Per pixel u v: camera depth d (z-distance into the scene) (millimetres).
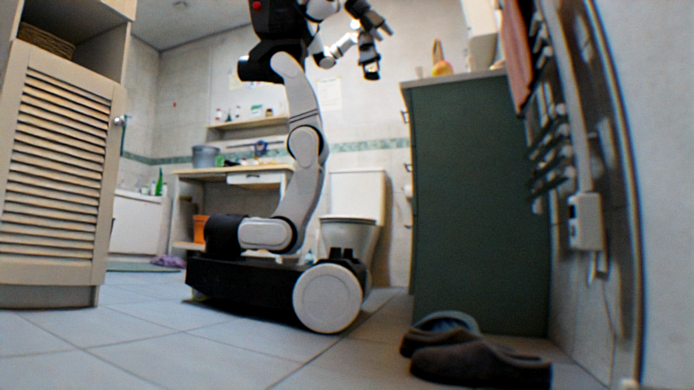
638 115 299
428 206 1008
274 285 1092
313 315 946
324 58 1725
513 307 738
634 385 196
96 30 1375
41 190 1000
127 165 3976
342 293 908
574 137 422
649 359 241
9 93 944
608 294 366
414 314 961
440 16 2196
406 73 2368
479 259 849
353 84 2690
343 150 2660
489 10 1228
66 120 1070
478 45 1336
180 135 3975
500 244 809
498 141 864
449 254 924
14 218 936
